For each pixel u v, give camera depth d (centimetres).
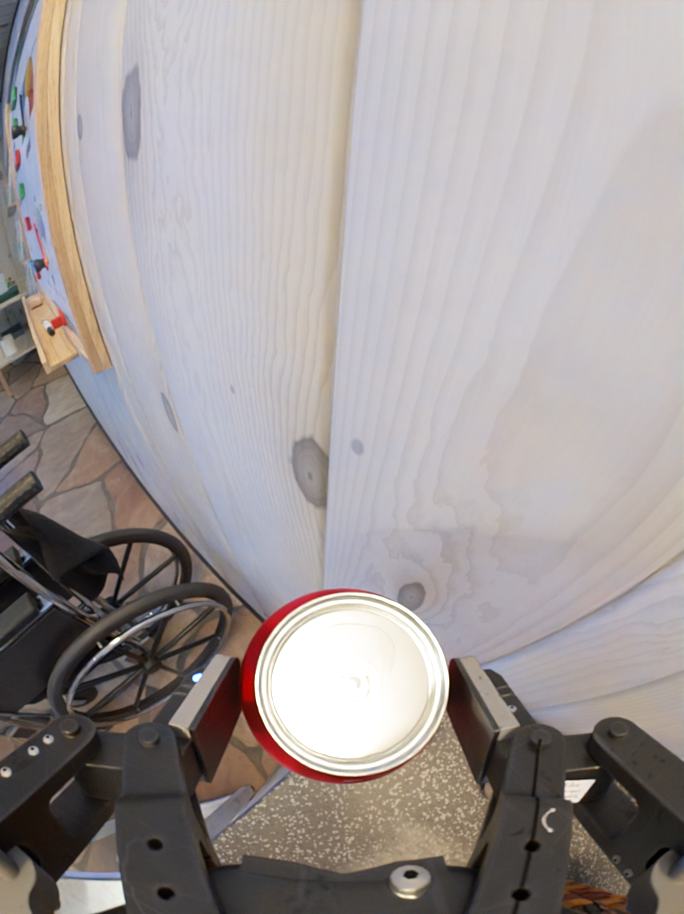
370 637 8.8
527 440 10.2
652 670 10.1
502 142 5.5
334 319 13.4
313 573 32.6
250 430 23.4
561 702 17.1
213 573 115.5
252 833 13.6
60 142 20.5
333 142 8.2
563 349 7.9
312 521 25.0
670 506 7.3
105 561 53.3
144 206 16.8
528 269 7.3
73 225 30.2
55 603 39.2
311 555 29.7
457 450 12.5
